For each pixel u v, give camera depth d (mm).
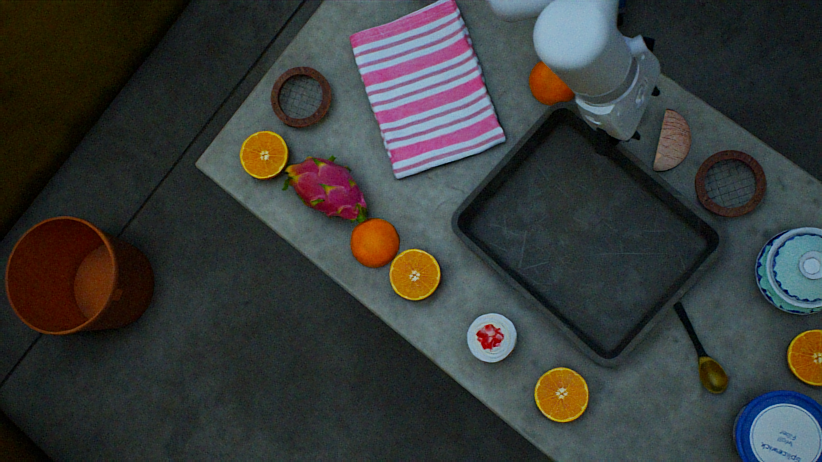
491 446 2127
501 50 1354
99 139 2401
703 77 2154
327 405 2205
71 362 2333
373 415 2183
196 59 2383
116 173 2380
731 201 1269
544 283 1294
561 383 1245
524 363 1289
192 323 2291
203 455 2242
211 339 2277
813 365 1193
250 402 2239
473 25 1366
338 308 2232
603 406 1263
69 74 2202
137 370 2300
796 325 1234
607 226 1290
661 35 2184
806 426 1131
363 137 1373
